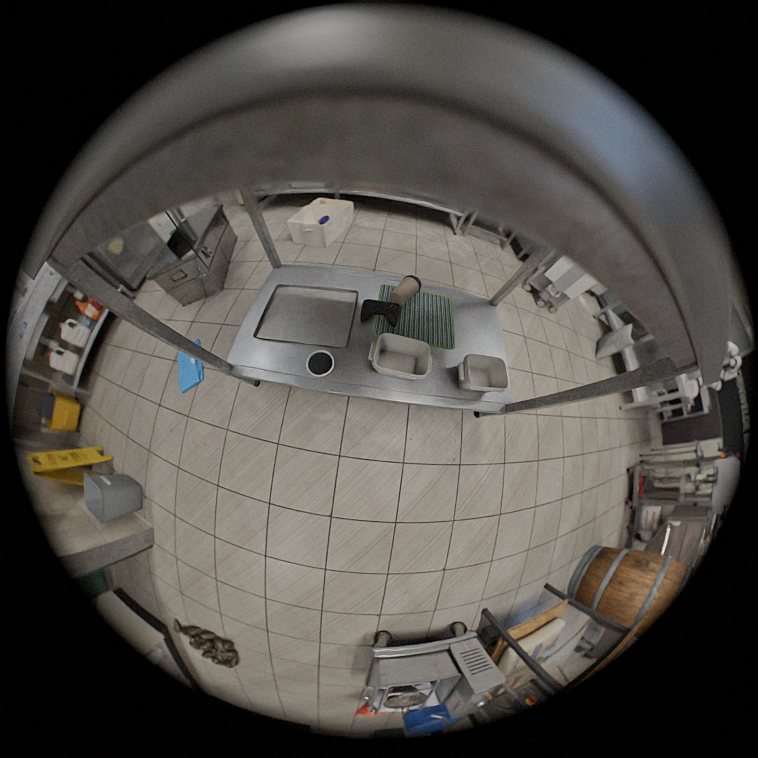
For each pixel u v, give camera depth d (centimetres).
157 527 42.7
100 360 62.5
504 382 59.8
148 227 71.6
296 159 5.1
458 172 5.3
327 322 68.4
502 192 5.5
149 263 89.0
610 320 123.3
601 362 121.8
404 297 68.8
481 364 67.0
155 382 70.0
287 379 59.5
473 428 85.3
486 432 85.3
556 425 91.3
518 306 122.2
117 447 50.1
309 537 59.9
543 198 5.0
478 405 64.4
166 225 92.1
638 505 61.1
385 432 80.3
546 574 55.0
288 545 57.0
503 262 142.5
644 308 7.1
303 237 111.1
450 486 74.5
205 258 75.7
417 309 75.4
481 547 63.8
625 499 73.7
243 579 45.2
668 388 109.6
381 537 63.6
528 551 62.3
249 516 58.8
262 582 46.8
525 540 65.0
